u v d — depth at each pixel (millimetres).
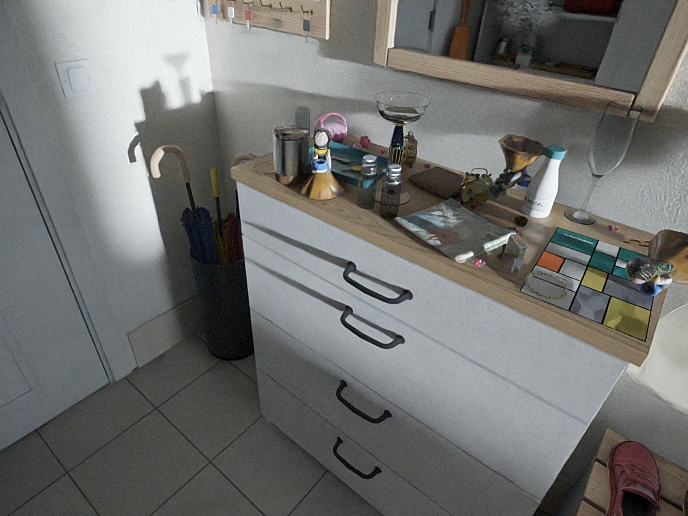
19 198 1149
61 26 1073
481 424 816
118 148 1302
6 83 1021
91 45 1140
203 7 1333
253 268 1095
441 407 868
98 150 1259
